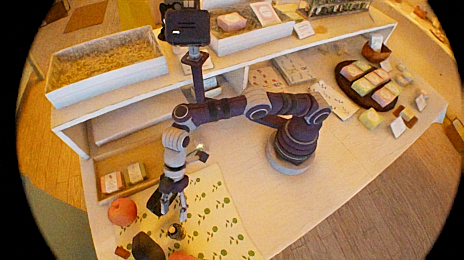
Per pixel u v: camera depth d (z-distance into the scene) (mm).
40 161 1322
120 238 514
